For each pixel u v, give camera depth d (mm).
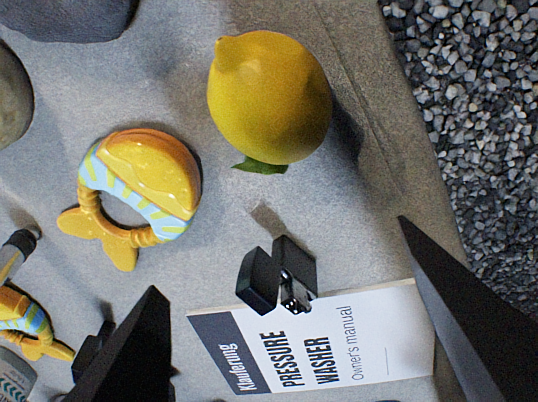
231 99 155
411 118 216
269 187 249
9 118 205
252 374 367
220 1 187
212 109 168
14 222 286
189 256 289
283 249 255
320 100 163
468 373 68
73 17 161
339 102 213
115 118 229
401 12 822
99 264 303
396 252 272
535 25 799
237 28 194
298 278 246
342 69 202
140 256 294
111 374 90
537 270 1238
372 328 313
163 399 105
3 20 152
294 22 190
